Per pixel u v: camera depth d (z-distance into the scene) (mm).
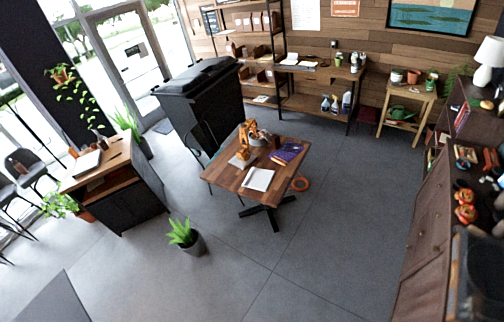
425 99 2080
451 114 1735
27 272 1893
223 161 1743
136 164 1911
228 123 2811
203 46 3941
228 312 1520
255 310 1510
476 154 1235
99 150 1837
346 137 2868
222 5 2707
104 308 1592
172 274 1805
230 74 2435
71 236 2242
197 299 1619
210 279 1740
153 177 2334
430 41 1960
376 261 1632
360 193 2170
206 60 2652
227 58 2494
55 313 1540
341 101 3113
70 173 1689
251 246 1930
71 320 1496
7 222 2202
